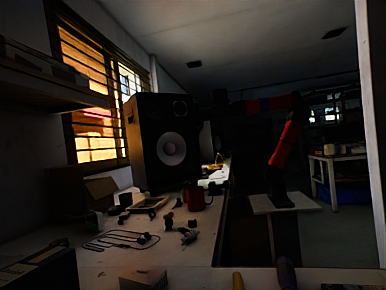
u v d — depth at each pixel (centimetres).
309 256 180.7
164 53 250.9
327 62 361.9
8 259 63.1
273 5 185.7
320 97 515.2
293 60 330.1
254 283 39.6
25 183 88.2
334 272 40.2
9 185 82.3
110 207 101.0
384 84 119.8
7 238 79.8
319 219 253.1
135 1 159.5
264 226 132.0
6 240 79.4
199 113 84.4
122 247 61.0
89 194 92.7
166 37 215.5
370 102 123.2
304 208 71.9
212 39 231.6
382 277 37.8
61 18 125.9
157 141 126.2
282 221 79.8
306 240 207.7
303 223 247.3
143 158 119.8
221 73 349.8
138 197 128.8
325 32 250.2
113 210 94.1
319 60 346.1
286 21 214.3
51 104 94.1
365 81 125.6
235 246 124.9
